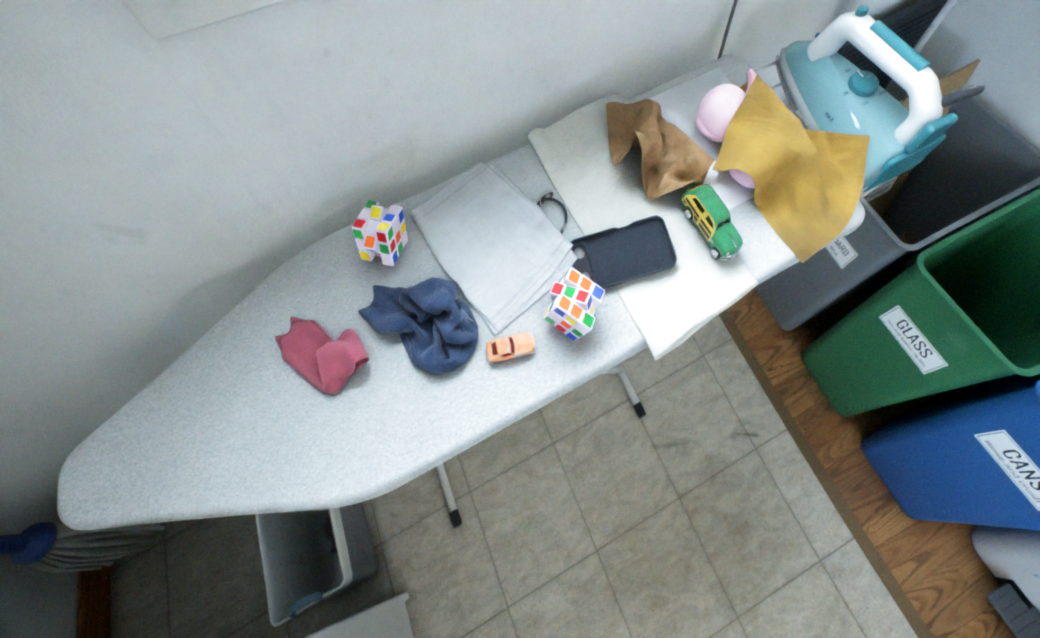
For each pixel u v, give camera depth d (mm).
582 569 1325
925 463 1232
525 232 695
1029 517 1048
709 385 1519
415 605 1300
